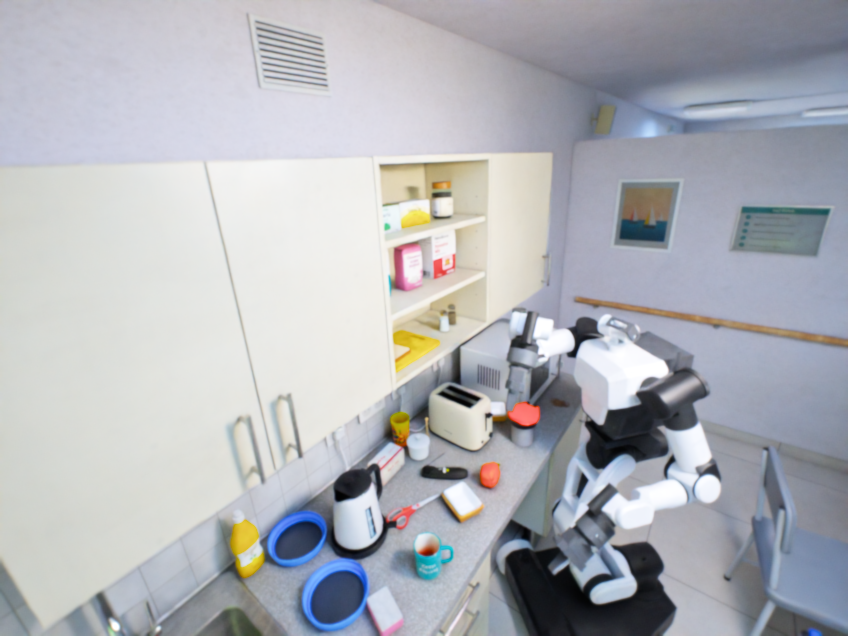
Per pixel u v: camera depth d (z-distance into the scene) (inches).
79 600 24.44
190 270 26.03
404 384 68.26
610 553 67.89
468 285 62.61
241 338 29.80
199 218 25.88
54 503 22.53
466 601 45.81
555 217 114.20
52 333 21.10
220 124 37.58
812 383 98.00
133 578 38.56
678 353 46.80
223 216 27.08
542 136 96.63
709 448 109.34
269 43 39.48
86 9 28.86
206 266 26.80
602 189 113.70
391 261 58.78
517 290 70.09
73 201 20.79
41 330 20.73
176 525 28.47
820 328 93.90
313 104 45.08
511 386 42.91
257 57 38.86
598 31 65.13
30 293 20.13
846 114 246.23
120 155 32.00
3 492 20.71
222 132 37.86
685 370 44.52
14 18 26.21
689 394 42.67
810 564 60.03
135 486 25.80
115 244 22.57
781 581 57.81
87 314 22.14
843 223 86.22
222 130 37.83
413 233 45.23
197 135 36.19
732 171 94.92
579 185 117.20
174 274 25.31
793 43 78.86
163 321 25.30
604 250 118.53
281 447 34.73
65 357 21.72
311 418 36.90
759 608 70.84
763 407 105.93
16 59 26.61
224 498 31.17
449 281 55.71
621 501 43.06
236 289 28.78
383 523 49.69
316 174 32.40
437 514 52.47
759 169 91.87
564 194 116.64
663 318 114.31
